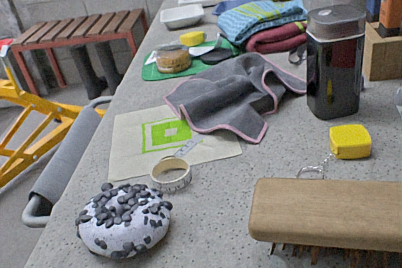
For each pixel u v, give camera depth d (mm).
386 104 465
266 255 310
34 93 2453
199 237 336
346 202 289
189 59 636
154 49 731
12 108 2661
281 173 390
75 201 402
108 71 2450
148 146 462
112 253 315
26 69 2367
